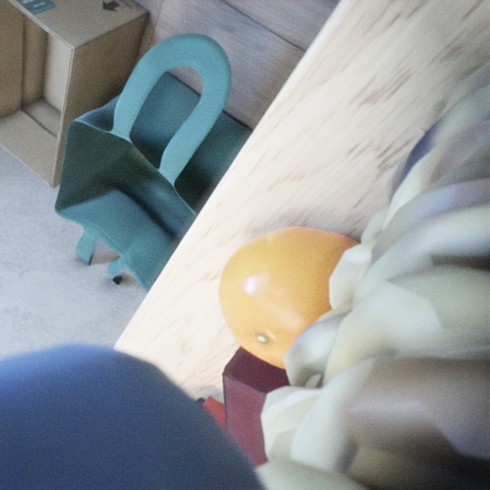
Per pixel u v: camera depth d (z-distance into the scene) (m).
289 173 0.173
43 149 1.232
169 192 1.179
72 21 0.887
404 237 0.066
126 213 1.056
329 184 0.166
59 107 1.341
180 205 1.166
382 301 0.056
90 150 1.042
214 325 0.259
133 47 1.017
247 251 0.169
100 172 1.162
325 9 0.775
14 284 1.061
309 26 0.801
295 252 0.155
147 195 1.165
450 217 0.060
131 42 0.996
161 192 1.178
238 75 0.925
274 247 0.160
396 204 0.092
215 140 0.945
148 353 0.335
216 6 0.882
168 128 0.933
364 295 0.072
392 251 0.067
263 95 0.914
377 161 0.151
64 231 1.186
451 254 0.059
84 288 1.098
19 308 1.028
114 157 1.175
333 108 0.151
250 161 0.181
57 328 1.020
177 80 1.011
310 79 0.150
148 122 0.943
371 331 0.058
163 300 0.280
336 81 0.146
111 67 0.997
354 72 0.142
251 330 0.166
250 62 0.895
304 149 0.164
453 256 0.059
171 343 0.304
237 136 0.949
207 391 0.309
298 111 0.158
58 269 1.113
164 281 0.267
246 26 0.865
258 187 0.185
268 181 0.181
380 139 0.147
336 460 0.051
